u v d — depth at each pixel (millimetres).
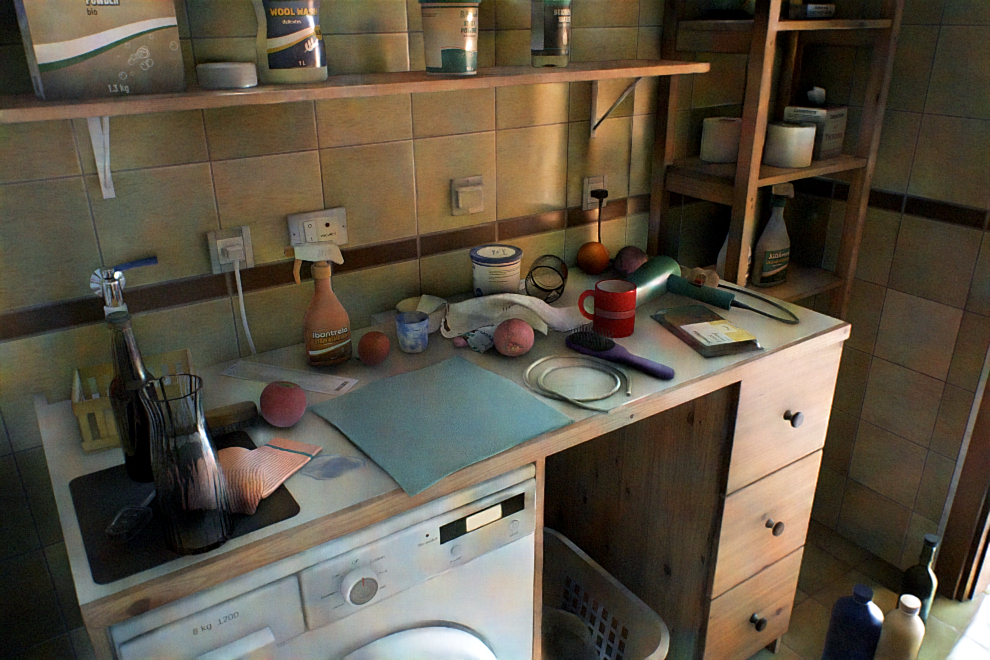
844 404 2183
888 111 1887
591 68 1471
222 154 1310
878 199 1960
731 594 1600
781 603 1753
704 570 1543
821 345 1471
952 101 1757
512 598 1215
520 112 1628
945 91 1764
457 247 1650
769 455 1500
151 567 861
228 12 1243
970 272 1810
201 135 1281
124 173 1234
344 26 1357
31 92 1126
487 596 1179
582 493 1848
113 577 844
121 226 1257
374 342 1297
